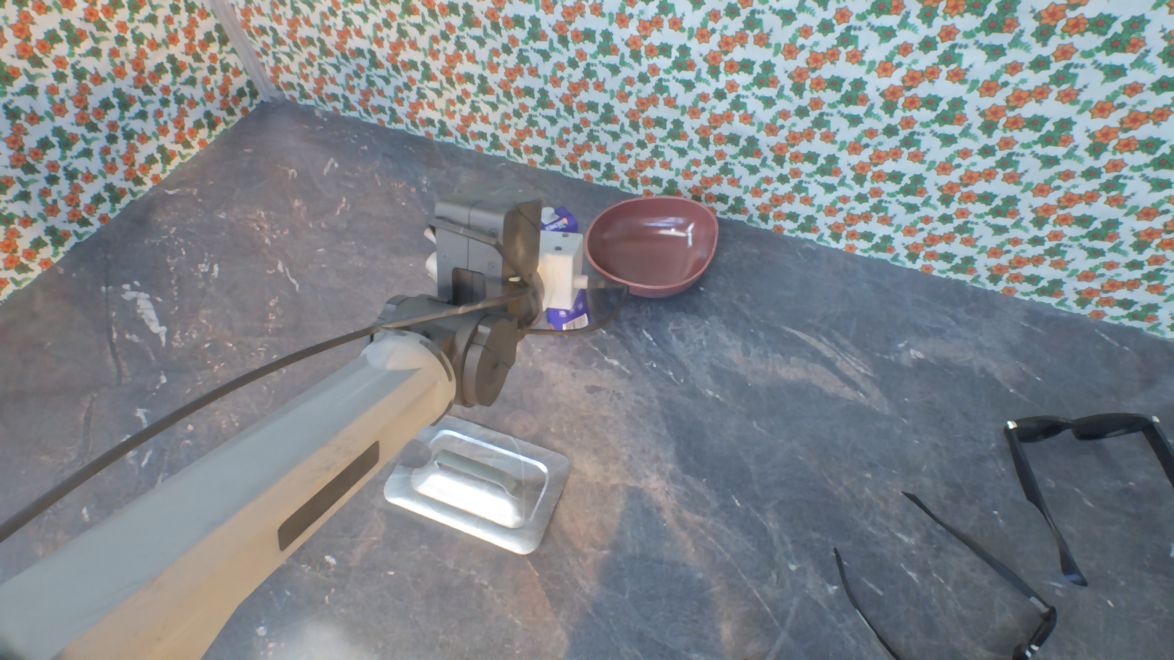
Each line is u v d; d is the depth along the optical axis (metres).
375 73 0.895
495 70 0.794
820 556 0.554
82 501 0.614
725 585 0.542
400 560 0.566
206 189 0.902
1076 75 0.524
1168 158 0.543
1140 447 0.605
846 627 0.518
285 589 0.555
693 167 0.779
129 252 0.828
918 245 0.726
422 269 0.788
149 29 0.838
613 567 0.555
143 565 0.177
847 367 0.674
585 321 0.711
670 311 0.731
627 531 0.574
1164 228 0.591
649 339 0.707
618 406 0.656
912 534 0.563
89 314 0.764
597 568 0.555
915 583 0.537
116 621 0.162
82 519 0.602
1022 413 0.632
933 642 0.509
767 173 0.738
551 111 0.807
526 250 0.392
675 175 0.802
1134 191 0.577
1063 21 0.499
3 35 0.699
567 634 0.523
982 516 0.570
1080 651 0.501
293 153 0.947
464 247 0.368
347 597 0.548
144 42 0.838
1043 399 0.641
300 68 0.959
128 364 0.714
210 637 0.191
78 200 0.824
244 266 0.804
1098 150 0.563
